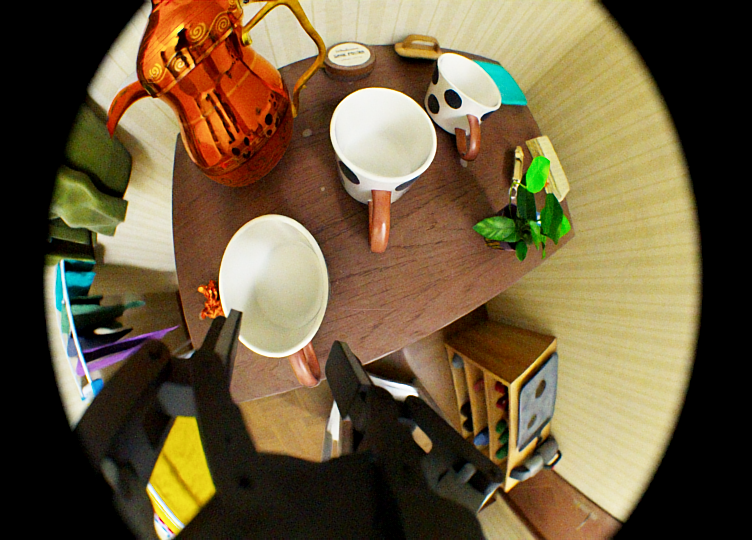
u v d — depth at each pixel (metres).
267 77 0.101
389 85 0.215
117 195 0.078
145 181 0.181
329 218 0.204
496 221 0.167
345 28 0.170
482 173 0.228
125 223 0.193
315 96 0.203
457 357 0.978
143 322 0.489
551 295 0.546
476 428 0.855
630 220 0.163
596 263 0.319
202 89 0.061
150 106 0.085
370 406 0.069
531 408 0.515
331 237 0.204
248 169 0.146
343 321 0.205
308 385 0.158
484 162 0.230
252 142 0.124
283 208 0.198
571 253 0.418
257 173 0.161
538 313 0.633
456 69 0.178
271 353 0.128
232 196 0.190
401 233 0.213
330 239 0.204
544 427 0.509
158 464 0.144
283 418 0.943
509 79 0.233
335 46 0.181
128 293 0.402
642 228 0.123
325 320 0.203
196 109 0.071
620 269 0.226
